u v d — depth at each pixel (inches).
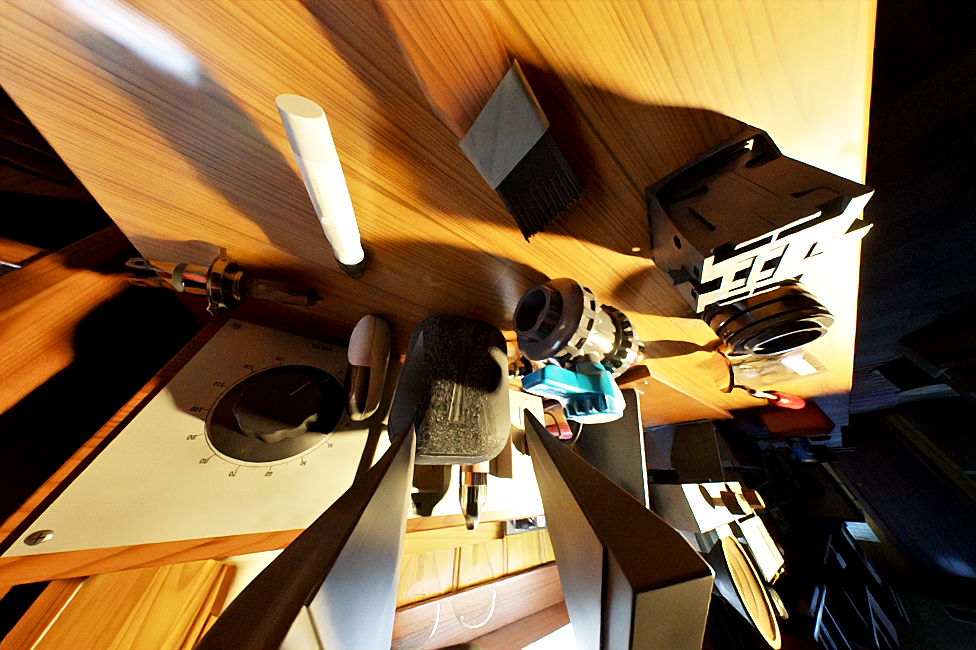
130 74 3.32
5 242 5.48
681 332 9.31
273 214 5.10
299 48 3.13
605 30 3.01
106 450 5.17
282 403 6.52
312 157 3.35
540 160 3.86
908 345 64.13
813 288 7.15
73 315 5.99
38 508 4.51
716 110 3.67
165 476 5.45
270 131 3.87
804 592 43.10
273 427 6.17
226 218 5.17
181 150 4.10
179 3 2.83
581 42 3.09
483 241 5.69
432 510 8.41
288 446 6.82
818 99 3.56
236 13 2.89
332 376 8.53
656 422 21.55
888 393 106.53
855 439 138.08
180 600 11.07
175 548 5.15
